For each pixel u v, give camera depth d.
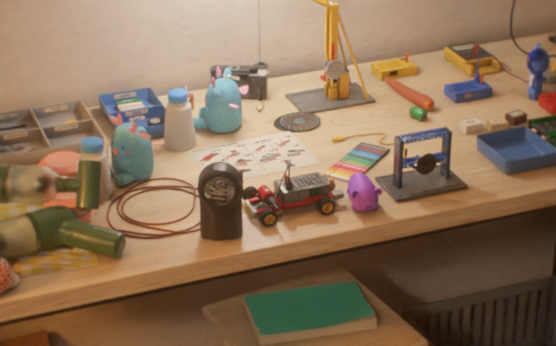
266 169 2.346
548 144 2.369
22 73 2.529
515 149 2.406
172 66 2.643
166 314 2.914
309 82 2.696
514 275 3.261
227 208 2.096
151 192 2.271
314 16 2.715
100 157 2.210
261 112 2.565
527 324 3.109
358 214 2.198
